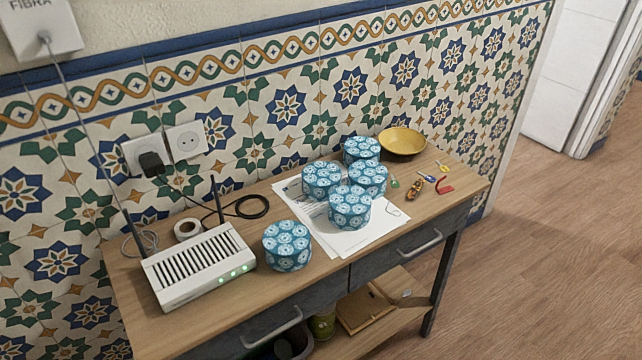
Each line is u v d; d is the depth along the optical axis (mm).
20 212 785
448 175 1097
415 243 1040
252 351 1272
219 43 828
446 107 1402
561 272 1838
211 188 1020
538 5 1382
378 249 946
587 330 1613
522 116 1740
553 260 1892
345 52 1024
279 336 1323
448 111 1422
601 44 2125
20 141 718
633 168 2442
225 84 886
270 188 1055
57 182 795
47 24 625
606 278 1810
